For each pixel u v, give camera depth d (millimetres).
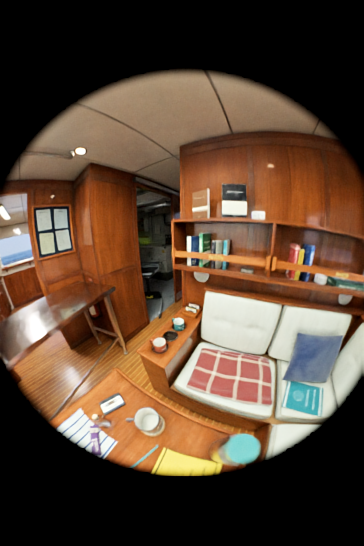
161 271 3487
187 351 886
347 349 400
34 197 672
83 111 249
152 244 3986
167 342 769
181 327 884
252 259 631
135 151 774
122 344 1234
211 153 696
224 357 814
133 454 160
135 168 1077
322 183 436
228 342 873
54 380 724
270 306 717
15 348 259
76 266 1258
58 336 1326
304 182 496
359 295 357
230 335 851
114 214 1146
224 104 335
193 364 808
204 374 699
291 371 542
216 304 884
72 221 1119
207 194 711
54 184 808
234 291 876
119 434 219
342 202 400
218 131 570
